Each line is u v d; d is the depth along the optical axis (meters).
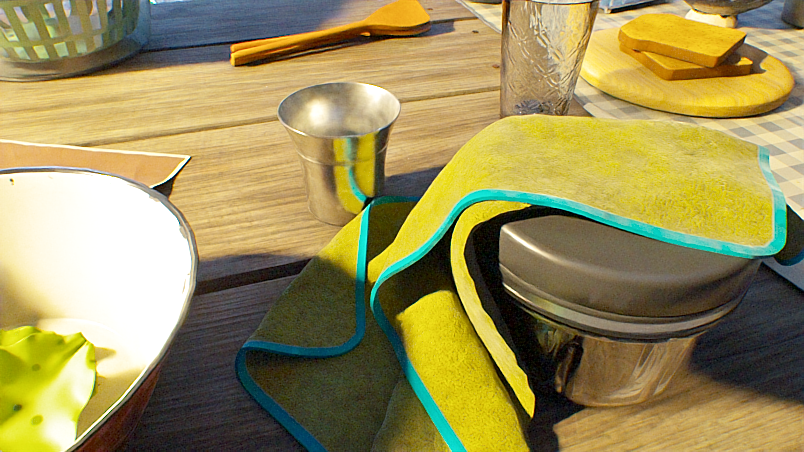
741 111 0.538
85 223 0.318
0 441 0.234
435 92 0.588
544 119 0.304
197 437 0.276
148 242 0.300
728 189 0.254
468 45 0.697
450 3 0.829
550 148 0.286
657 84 0.561
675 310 0.229
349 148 0.359
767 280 0.367
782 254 0.276
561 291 0.236
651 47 0.590
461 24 0.757
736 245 0.233
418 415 0.273
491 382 0.280
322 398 0.291
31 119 0.532
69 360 0.261
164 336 0.266
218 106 0.557
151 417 0.284
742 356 0.318
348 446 0.270
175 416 0.285
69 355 0.261
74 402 0.249
